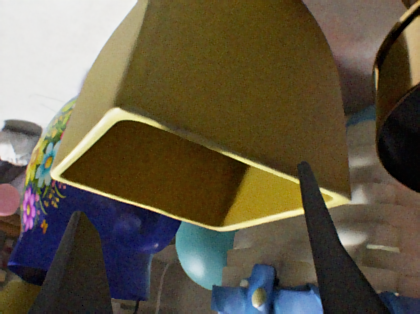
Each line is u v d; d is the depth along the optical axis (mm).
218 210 222
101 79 158
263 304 232
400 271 200
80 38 258
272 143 141
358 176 231
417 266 202
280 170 140
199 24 140
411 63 79
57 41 264
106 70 156
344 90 260
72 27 249
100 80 159
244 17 153
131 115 120
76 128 164
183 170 218
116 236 260
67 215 256
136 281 267
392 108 85
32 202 266
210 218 221
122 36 156
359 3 194
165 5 135
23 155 397
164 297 968
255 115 141
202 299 857
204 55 137
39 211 261
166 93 125
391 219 212
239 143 134
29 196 269
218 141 130
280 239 252
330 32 216
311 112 155
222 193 224
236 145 133
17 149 388
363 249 210
